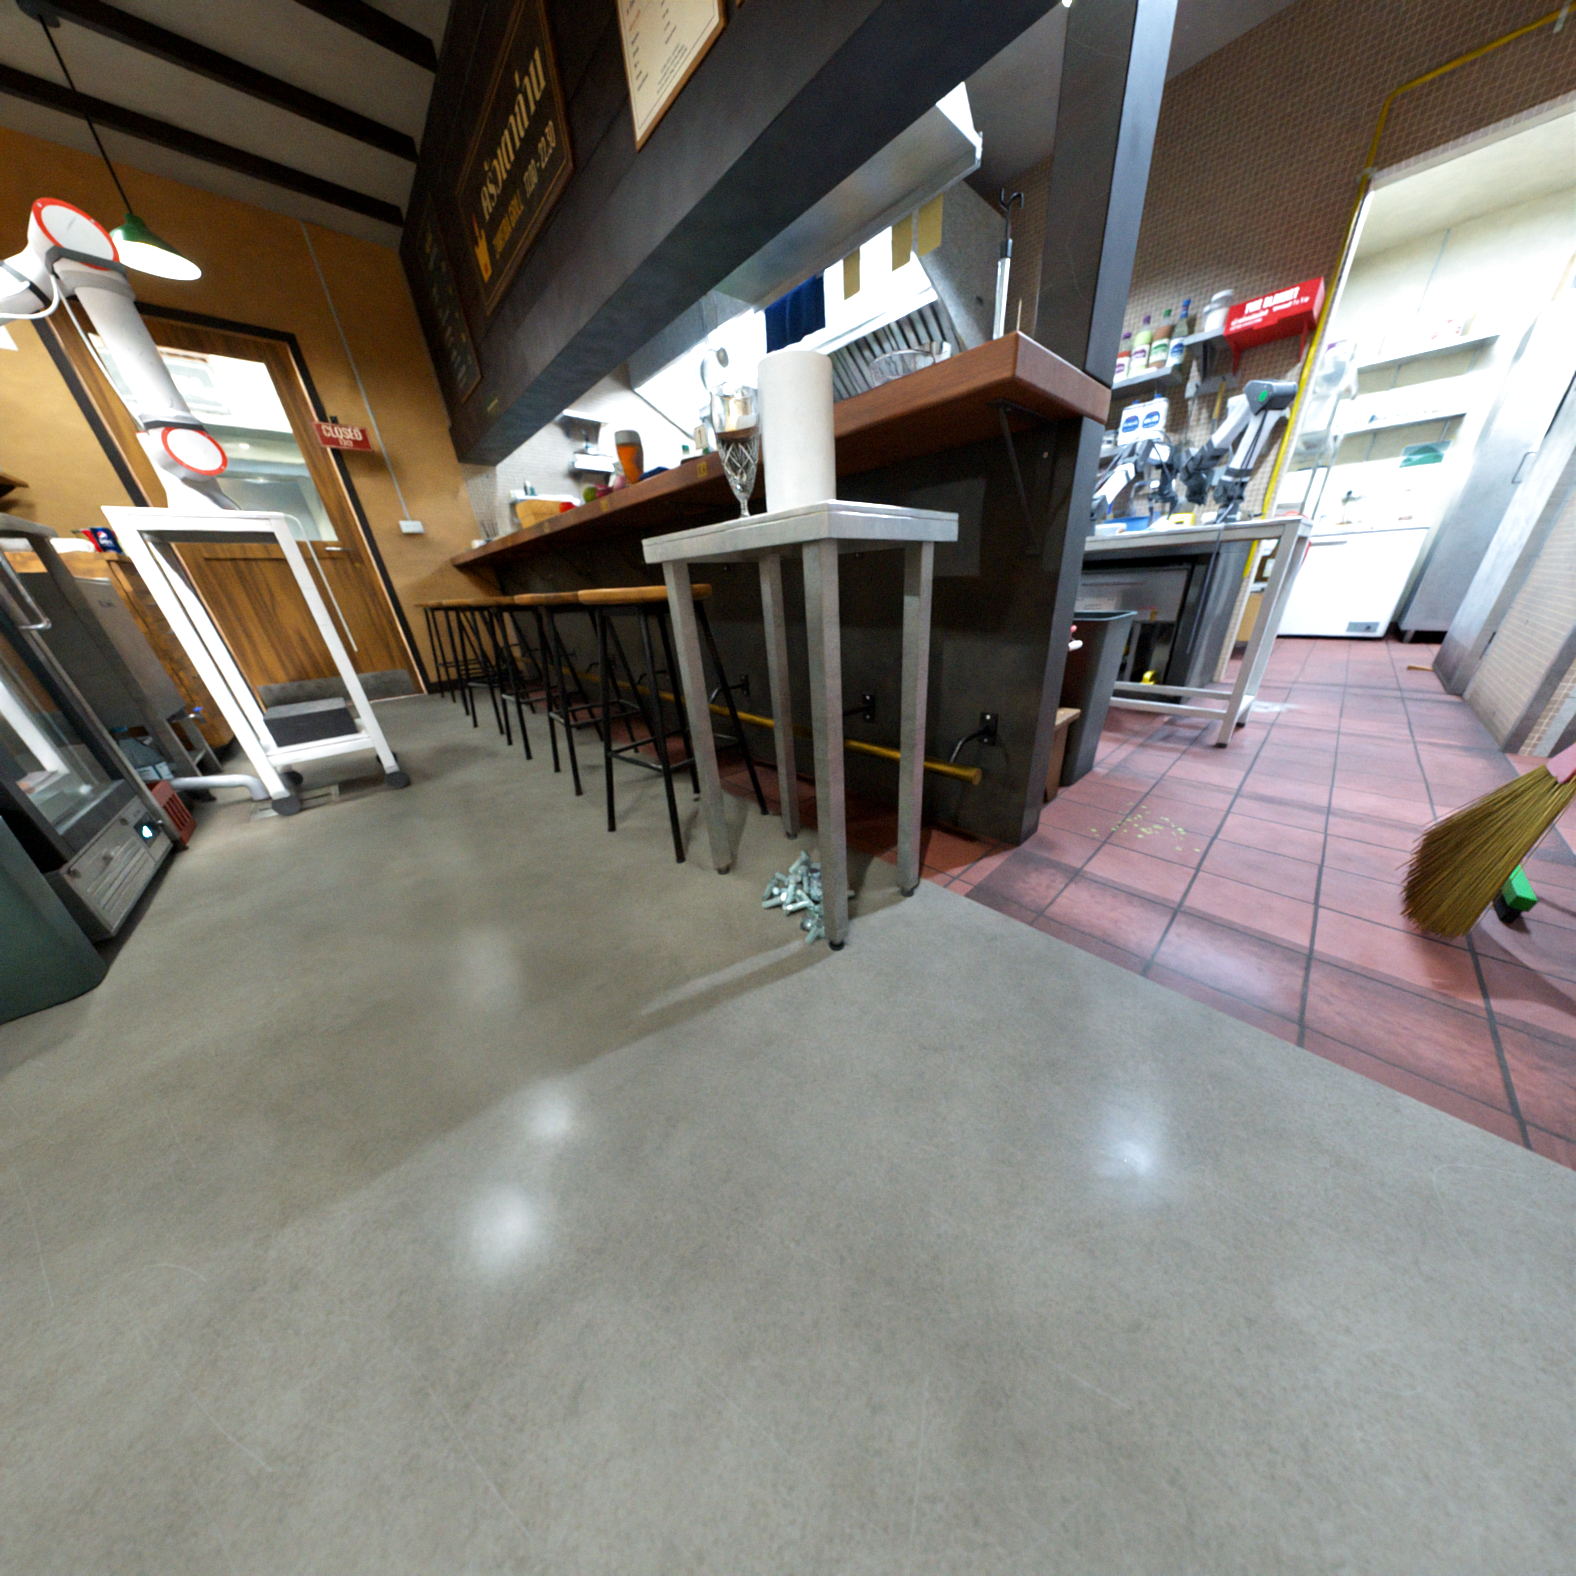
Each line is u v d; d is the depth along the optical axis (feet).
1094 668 4.517
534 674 13.087
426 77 6.689
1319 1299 1.501
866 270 9.909
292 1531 1.213
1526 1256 1.568
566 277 5.840
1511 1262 1.557
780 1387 1.391
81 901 3.230
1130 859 3.798
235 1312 1.598
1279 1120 1.984
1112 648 4.639
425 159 7.704
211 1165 2.029
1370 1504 1.173
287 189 8.349
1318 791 4.729
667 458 14.685
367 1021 2.692
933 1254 1.646
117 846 3.835
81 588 5.232
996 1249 1.650
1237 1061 2.226
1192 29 6.605
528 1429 1.343
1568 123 8.409
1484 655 7.221
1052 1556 1.132
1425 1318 1.453
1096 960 2.841
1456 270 11.099
